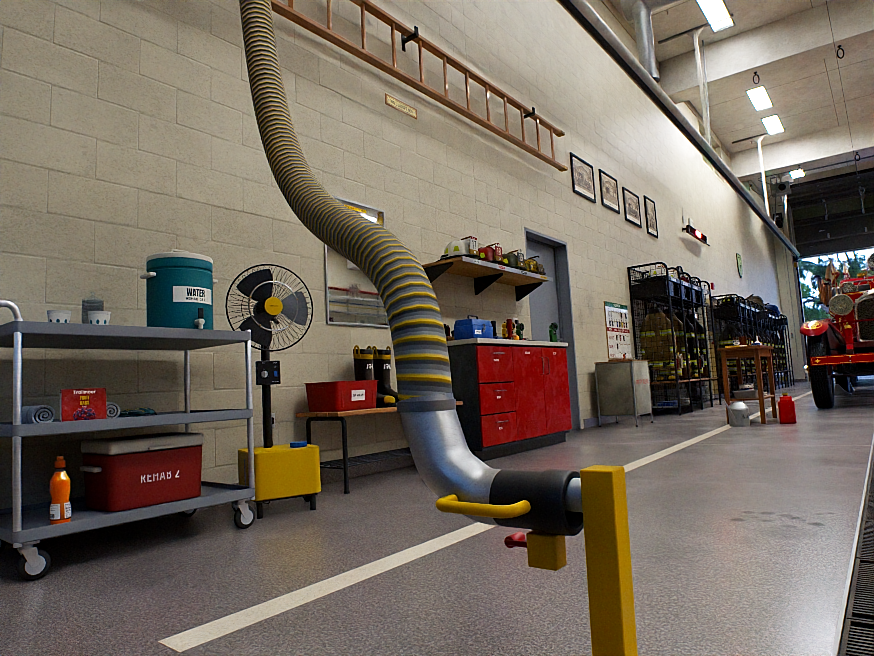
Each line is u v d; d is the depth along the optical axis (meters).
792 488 2.685
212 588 1.733
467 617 1.425
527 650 1.227
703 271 11.884
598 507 0.994
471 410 4.267
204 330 2.422
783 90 12.198
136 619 1.503
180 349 2.843
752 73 10.082
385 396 3.648
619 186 8.434
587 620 1.363
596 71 8.209
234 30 3.451
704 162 13.046
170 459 2.388
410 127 4.707
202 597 1.657
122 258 2.808
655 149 10.092
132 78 2.930
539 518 1.034
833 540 1.844
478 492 1.120
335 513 2.741
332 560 1.973
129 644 1.346
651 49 7.218
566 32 7.498
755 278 16.790
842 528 1.971
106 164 2.789
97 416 2.139
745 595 1.447
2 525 2.033
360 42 4.332
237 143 3.396
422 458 1.199
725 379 6.135
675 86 10.688
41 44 2.601
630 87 9.364
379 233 1.406
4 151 2.448
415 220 4.631
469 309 5.096
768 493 2.615
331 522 2.554
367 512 2.728
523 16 6.552
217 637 1.371
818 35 9.280
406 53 4.763
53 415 2.171
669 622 1.321
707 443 4.584
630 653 0.972
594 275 7.354
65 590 1.758
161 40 3.074
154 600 1.645
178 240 3.047
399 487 3.374
